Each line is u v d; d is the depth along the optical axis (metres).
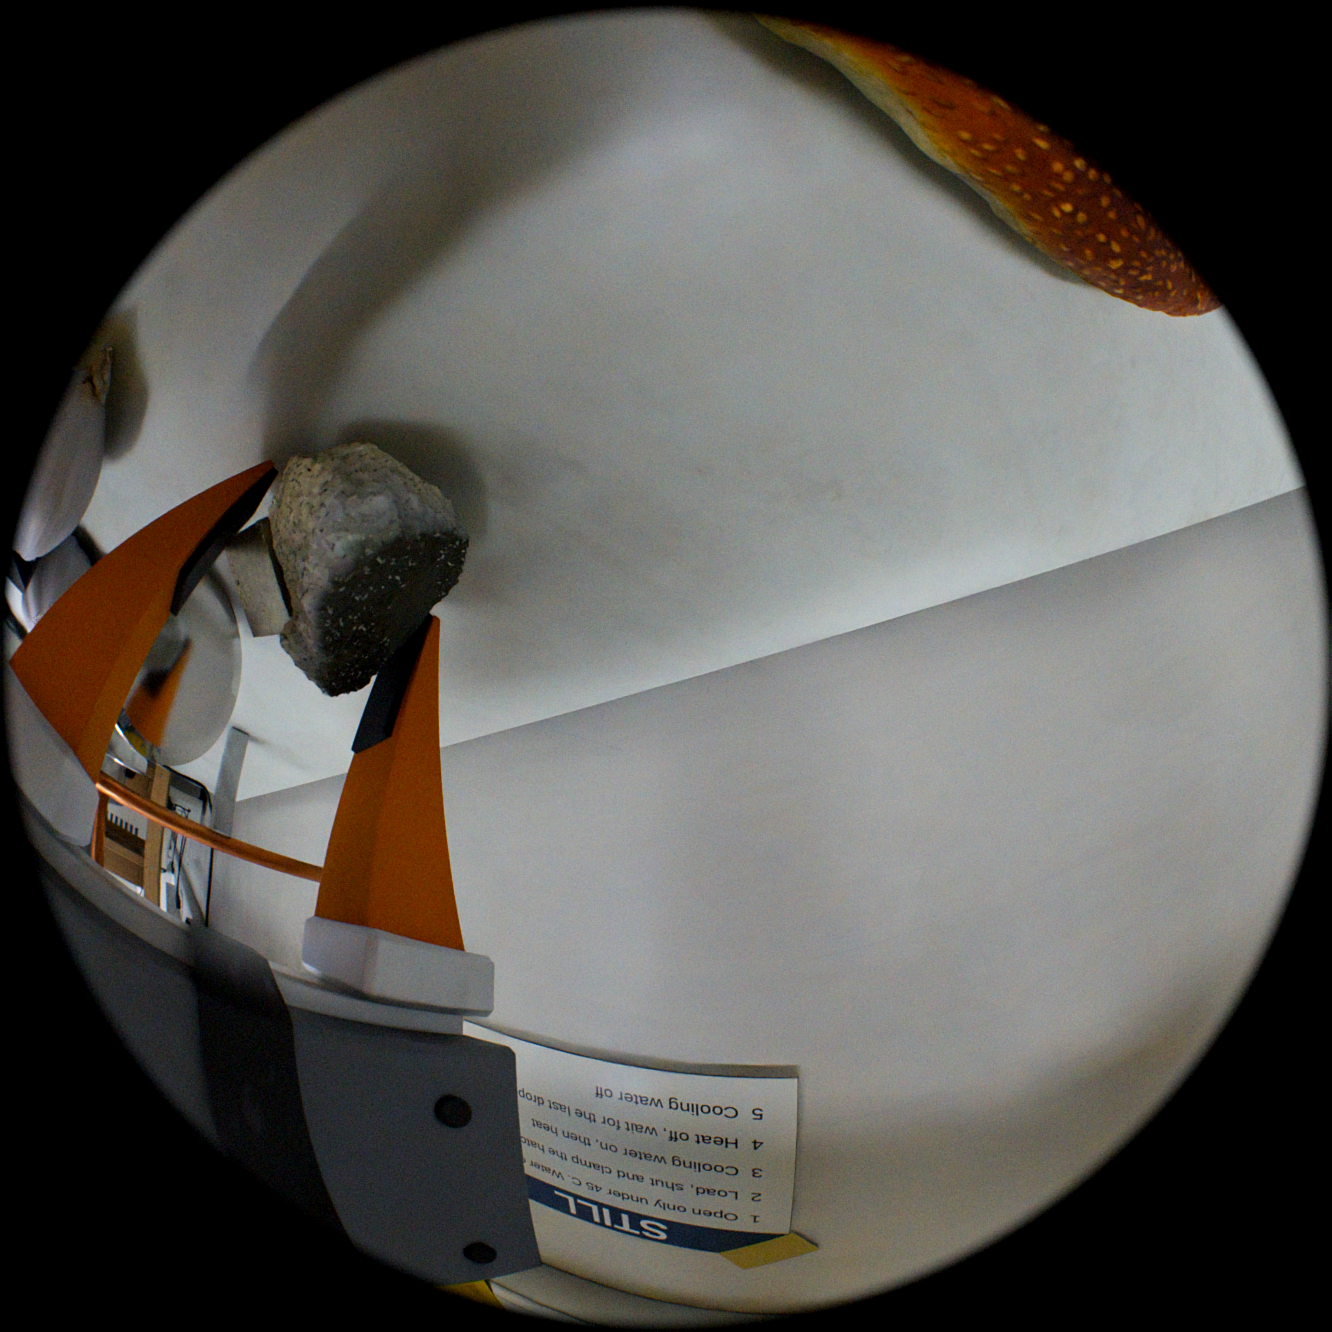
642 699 0.183
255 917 0.323
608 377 0.063
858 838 0.122
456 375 0.058
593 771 0.179
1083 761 0.093
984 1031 0.073
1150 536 0.080
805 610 0.119
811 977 0.108
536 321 0.052
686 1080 0.104
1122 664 0.094
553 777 0.188
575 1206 0.080
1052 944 0.075
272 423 0.055
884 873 0.113
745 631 0.127
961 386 0.059
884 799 0.123
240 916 0.361
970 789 0.110
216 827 0.153
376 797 0.066
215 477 0.059
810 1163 0.071
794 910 0.121
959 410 0.064
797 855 0.129
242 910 0.361
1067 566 0.116
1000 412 0.062
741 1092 0.095
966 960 0.088
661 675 0.147
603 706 0.191
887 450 0.074
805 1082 0.090
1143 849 0.069
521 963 0.154
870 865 0.116
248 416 0.051
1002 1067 0.063
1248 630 0.055
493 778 0.205
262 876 0.339
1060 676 0.107
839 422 0.070
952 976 0.088
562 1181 0.090
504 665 0.138
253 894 0.345
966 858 0.103
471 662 0.135
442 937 0.061
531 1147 0.104
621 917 0.145
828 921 0.114
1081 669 0.103
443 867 0.069
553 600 0.112
